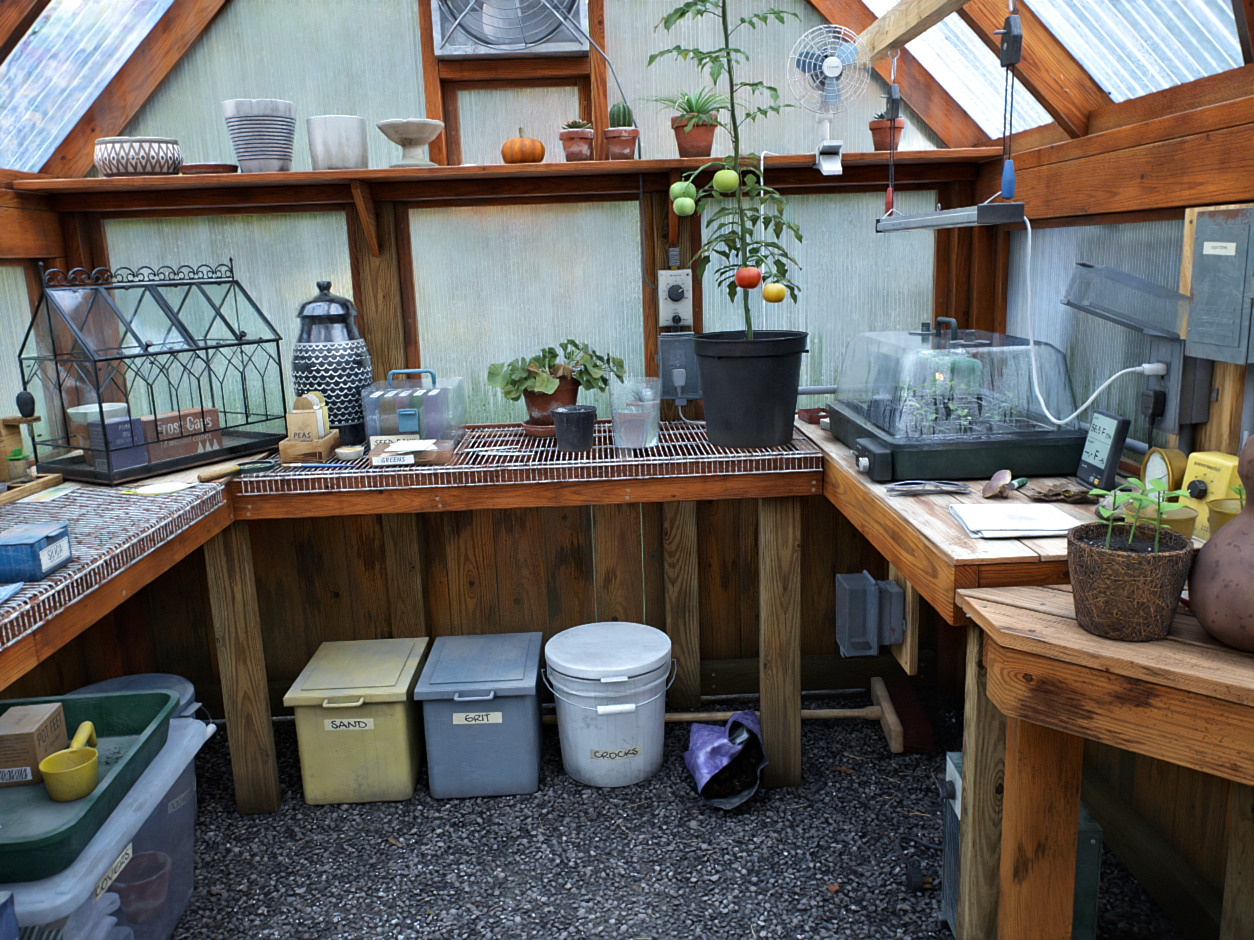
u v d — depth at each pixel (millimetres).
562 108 2445
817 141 2483
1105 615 1142
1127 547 1178
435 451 2091
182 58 2389
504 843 2120
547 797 2293
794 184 2399
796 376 2136
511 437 2374
